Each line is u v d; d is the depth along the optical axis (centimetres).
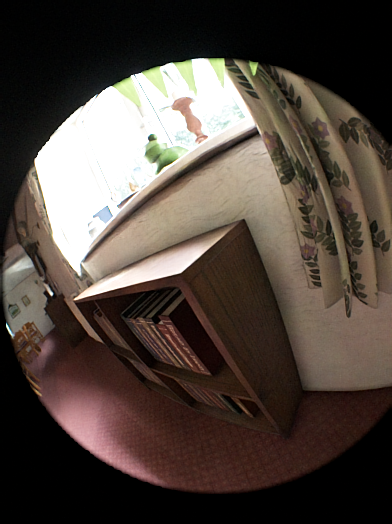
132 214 56.7
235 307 30.9
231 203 38.9
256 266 39.3
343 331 41.7
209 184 38.4
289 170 24.1
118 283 39.8
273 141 21.8
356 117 13.8
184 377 50.4
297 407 56.6
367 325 37.0
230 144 32.2
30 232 199.9
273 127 20.6
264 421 53.3
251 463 43.9
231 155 32.9
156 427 72.7
